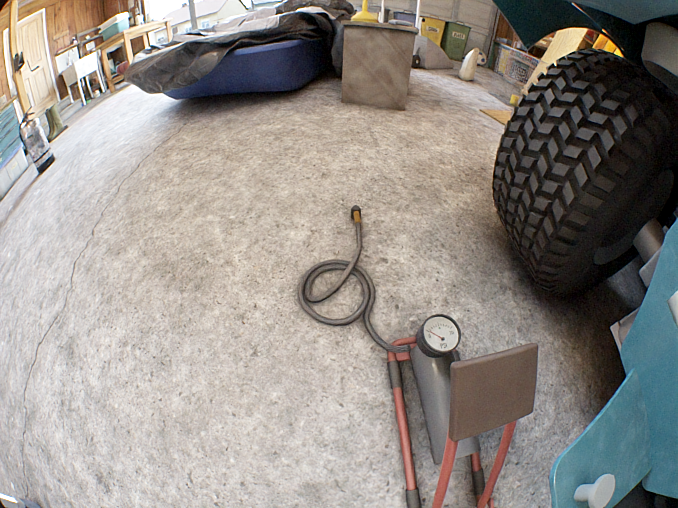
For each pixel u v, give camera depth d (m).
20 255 0.437
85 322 0.358
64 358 0.296
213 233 0.525
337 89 1.175
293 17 0.669
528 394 0.182
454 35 2.322
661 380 0.096
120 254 0.476
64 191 0.666
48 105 1.651
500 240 0.547
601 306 0.433
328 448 0.293
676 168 0.147
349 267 0.460
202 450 0.268
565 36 1.077
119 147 0.856
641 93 0.122
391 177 0.670
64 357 0.297
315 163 0.699
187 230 0.528
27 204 0.640
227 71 0.832
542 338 0.394
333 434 0.306
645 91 0.117
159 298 0.418
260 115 0.936
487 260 0.508
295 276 0.467
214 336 0.385
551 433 0.279
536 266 0.348
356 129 0.852
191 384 0.330
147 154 0.775
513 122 0.313
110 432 0.243
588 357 0.358
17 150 0.801
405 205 0.601
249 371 0.355
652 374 0.111
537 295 0.455
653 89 0.104
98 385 0.289
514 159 0.326
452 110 1.091
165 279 0.445
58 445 0.174
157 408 0.294
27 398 0.194
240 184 0.634
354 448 0.294
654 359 0.114
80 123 1.433
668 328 0.102
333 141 0.786
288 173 0.665
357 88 0.971
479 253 0.519
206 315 0.407
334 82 1.271
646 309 0.136
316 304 0.434
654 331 0.121
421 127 0.904
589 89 0.187
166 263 0.469
